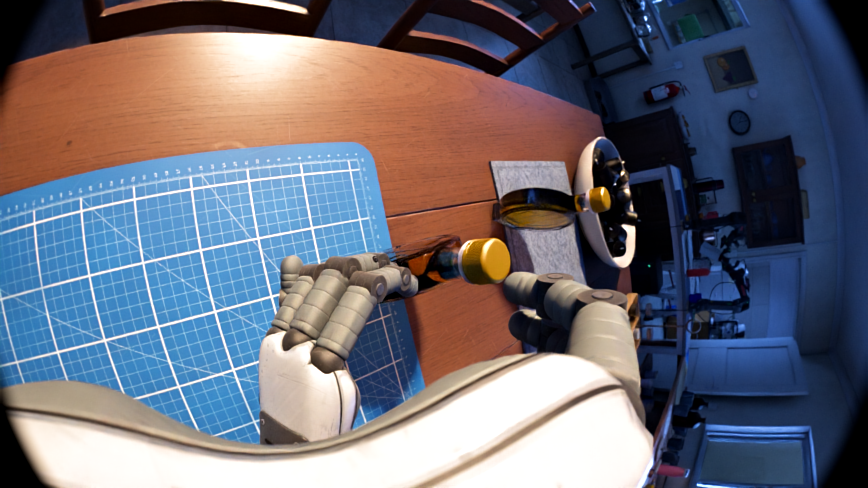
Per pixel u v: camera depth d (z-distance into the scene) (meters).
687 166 2.299
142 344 0.165
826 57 0.887
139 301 0.168
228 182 0.224
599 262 0.681
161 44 0.180
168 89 0.189
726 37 1.869
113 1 0.500
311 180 0.273
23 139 0.095
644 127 2.548
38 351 0.098
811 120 1.399
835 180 1.298
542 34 0.647
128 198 0.168
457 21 1.635
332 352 0.113
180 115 0.198
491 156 0.449
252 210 0.236
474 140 0.428
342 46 0.305
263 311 0.234
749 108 1.930
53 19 0.338
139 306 0.168
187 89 0.201
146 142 0.179
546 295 0.086
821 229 1.509
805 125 1.471
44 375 0.098
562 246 0.553
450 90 0.409
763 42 1.563
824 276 1.502
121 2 0.525
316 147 0.278
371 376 0.291
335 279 0.136
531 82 2.099
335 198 0.287
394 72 0.349
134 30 0.255
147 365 0.165
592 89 2.840
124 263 0.163
